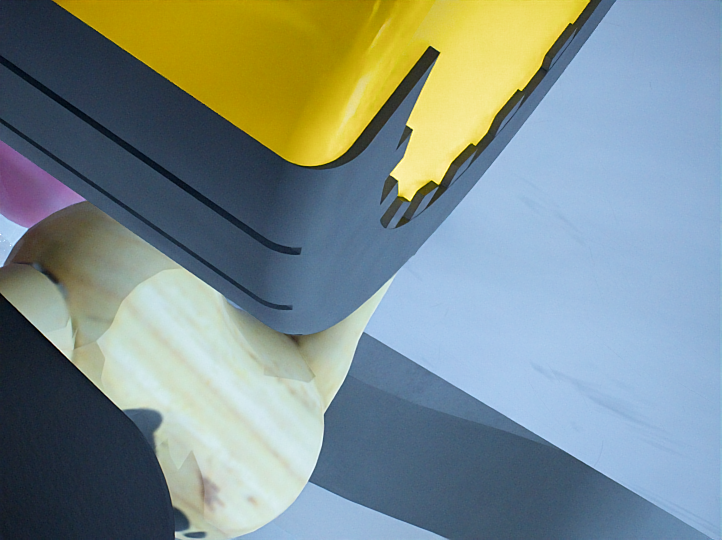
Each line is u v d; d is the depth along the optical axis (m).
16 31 0.117
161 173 0.120
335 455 0.618
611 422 0.341
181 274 0.277
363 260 0.135
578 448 0.362
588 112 0.254
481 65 0.133
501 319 0.333
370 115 0.110
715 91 0.230
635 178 0.261
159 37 0.110
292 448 0.303
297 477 0.305
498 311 0.330
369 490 0.600
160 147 0.117
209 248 0.125
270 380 0.296
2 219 0.610
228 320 0.289
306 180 0.111
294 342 0.308
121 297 0.272
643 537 0.535
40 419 0.102
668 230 0.267
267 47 0.107
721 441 0.317
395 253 0.146
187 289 0.279
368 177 0.117
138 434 0.110
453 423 0.597
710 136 0.240
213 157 0.114
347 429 0.623
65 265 0.274
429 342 0.365
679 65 0.231
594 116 0.254
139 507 0.108
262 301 0.128
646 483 0.355
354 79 0.106
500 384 0.360
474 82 0.135
